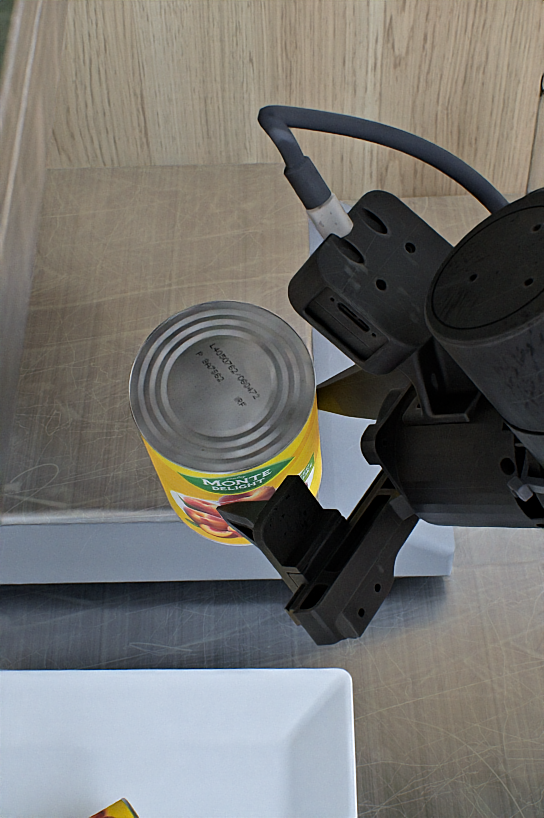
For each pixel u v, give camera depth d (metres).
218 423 0.504
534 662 0.780
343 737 0.725
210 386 0.511
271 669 0.753
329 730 0.732
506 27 1.051
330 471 0.774
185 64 1.068
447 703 0.764
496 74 1.085
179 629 0.802
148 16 1.033
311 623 0.440
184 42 1.052
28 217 0.250
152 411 0.508
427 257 0.427
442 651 0.787
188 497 0.539
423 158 0.418
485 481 0.430
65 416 0.782
